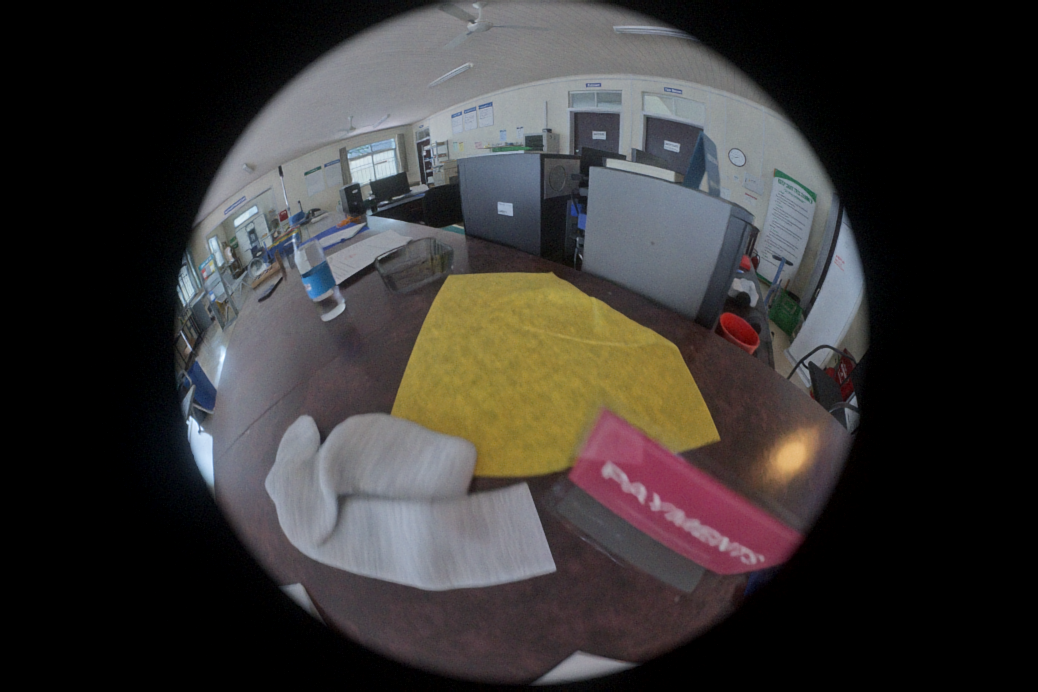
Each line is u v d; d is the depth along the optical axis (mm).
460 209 1742
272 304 481
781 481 133
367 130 4456
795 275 1872
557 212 510
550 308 378
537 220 489
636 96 2175
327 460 160
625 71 1855
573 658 56
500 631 87
